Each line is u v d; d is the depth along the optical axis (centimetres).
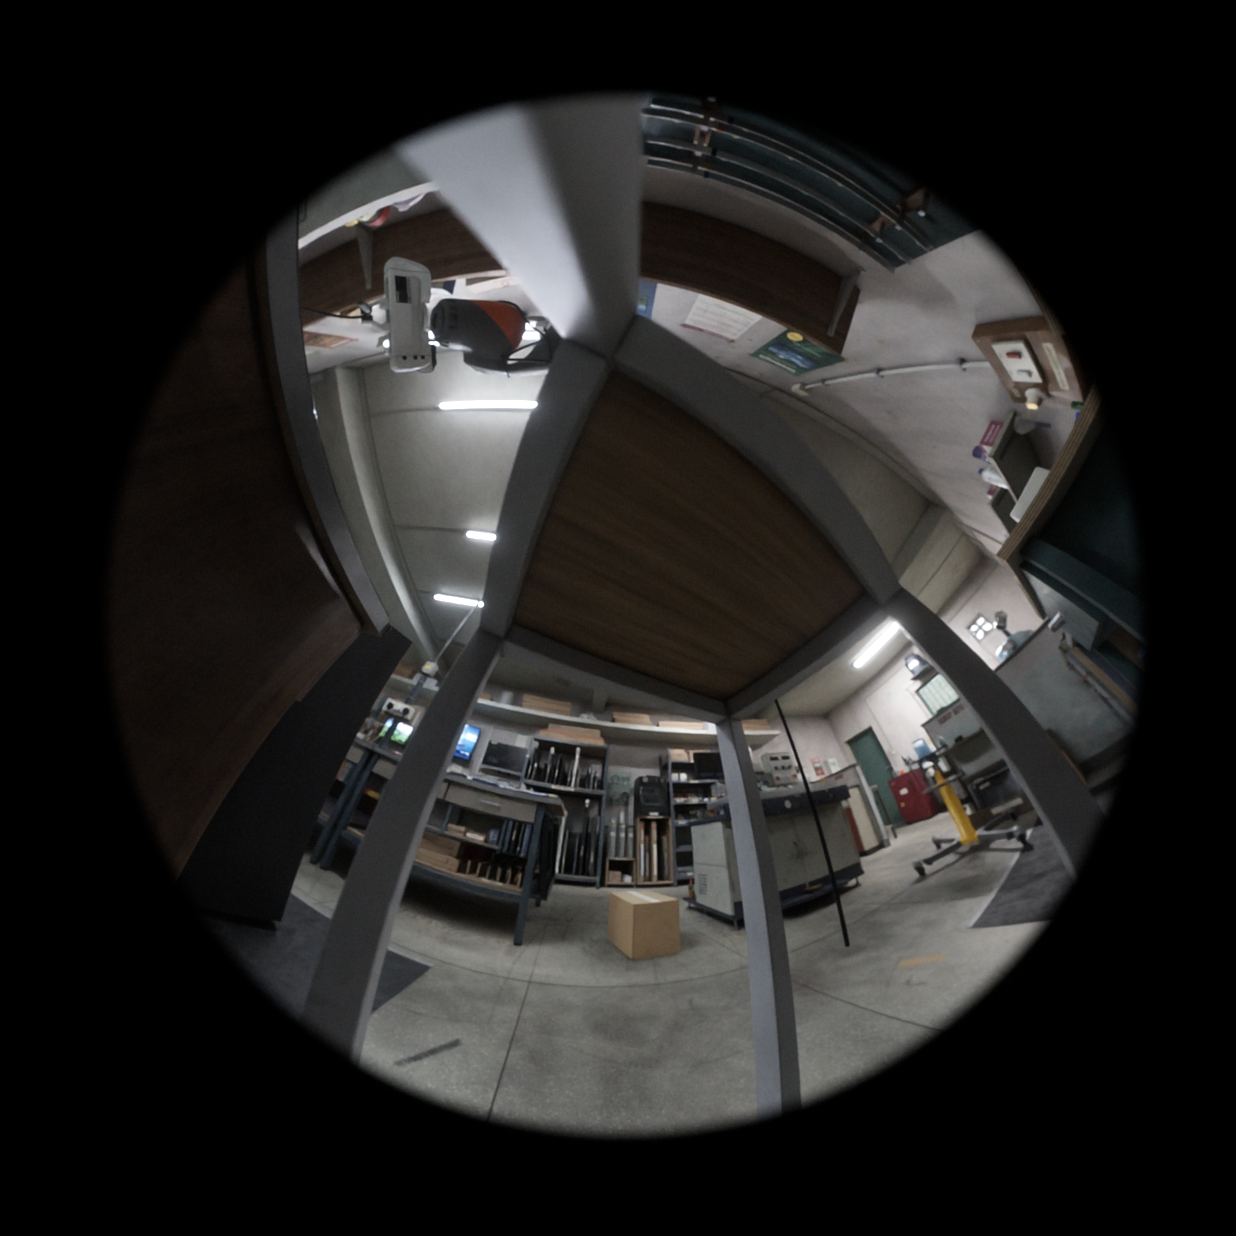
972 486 76.5
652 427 16.8
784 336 61.4
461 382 138.6
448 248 22.1
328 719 51.3
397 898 8.4
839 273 22.4
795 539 22.1
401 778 13.6
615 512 21.8
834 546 21.2
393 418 148.2
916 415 61.4
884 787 296.7
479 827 242.9
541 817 107.1
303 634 16.7
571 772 307.5
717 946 61.9
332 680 56.6
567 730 341.3
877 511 187.2
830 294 27.3
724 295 33.9
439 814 238.3
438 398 144.3
